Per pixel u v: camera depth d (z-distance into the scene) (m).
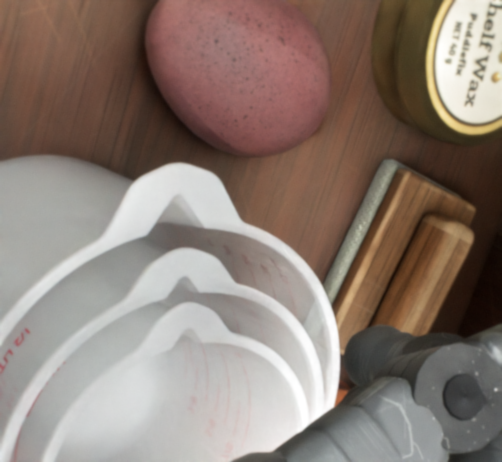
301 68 0.344
